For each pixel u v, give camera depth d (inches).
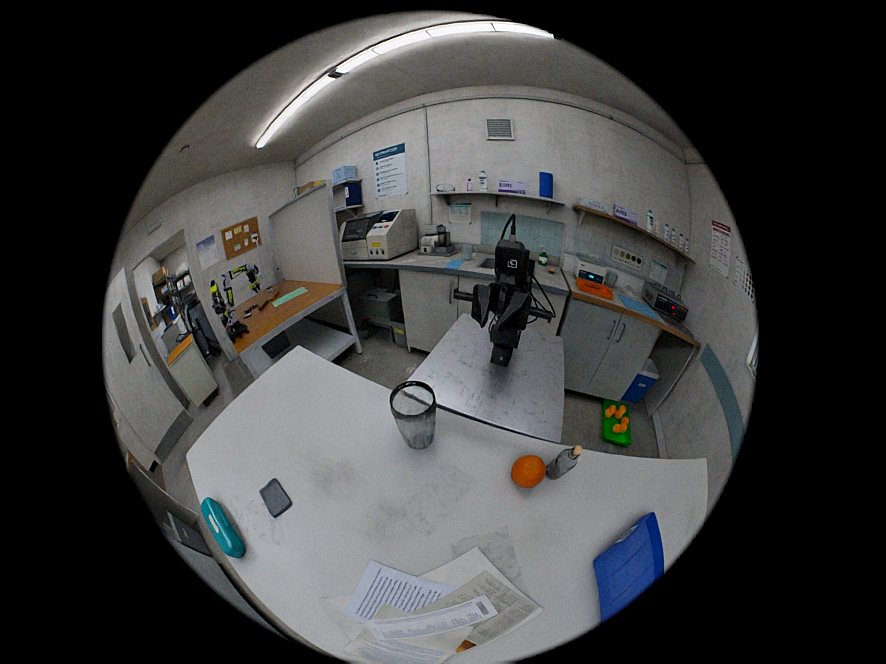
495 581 5.45
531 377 20.58
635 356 37.05
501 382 20.42
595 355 44.53
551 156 37.04
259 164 53.61
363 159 62.87
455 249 72.13
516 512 9.55
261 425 15.09
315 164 71.24
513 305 11.05
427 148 51.71
